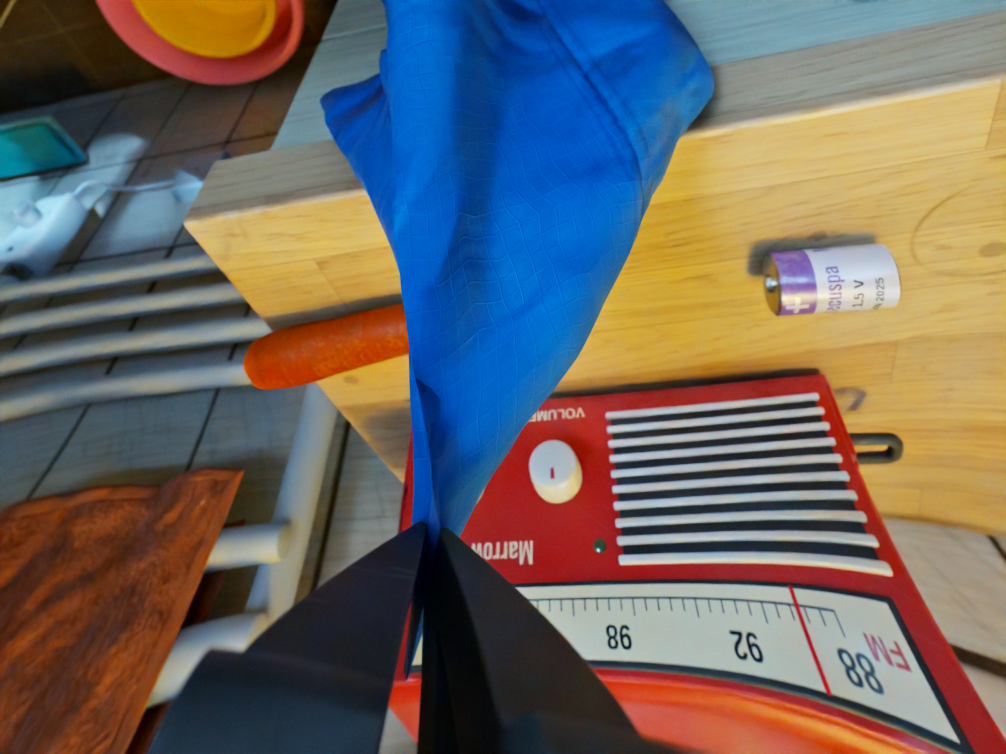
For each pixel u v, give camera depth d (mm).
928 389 344
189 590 433
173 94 1206
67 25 1203
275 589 441
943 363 329
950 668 255
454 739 101
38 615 453
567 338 154
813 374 339
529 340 151
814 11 326
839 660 255
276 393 650
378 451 406
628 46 232
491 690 82
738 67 262
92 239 927
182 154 1039
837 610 263
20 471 663
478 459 134
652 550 285
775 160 247
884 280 255
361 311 314
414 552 113
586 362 336
